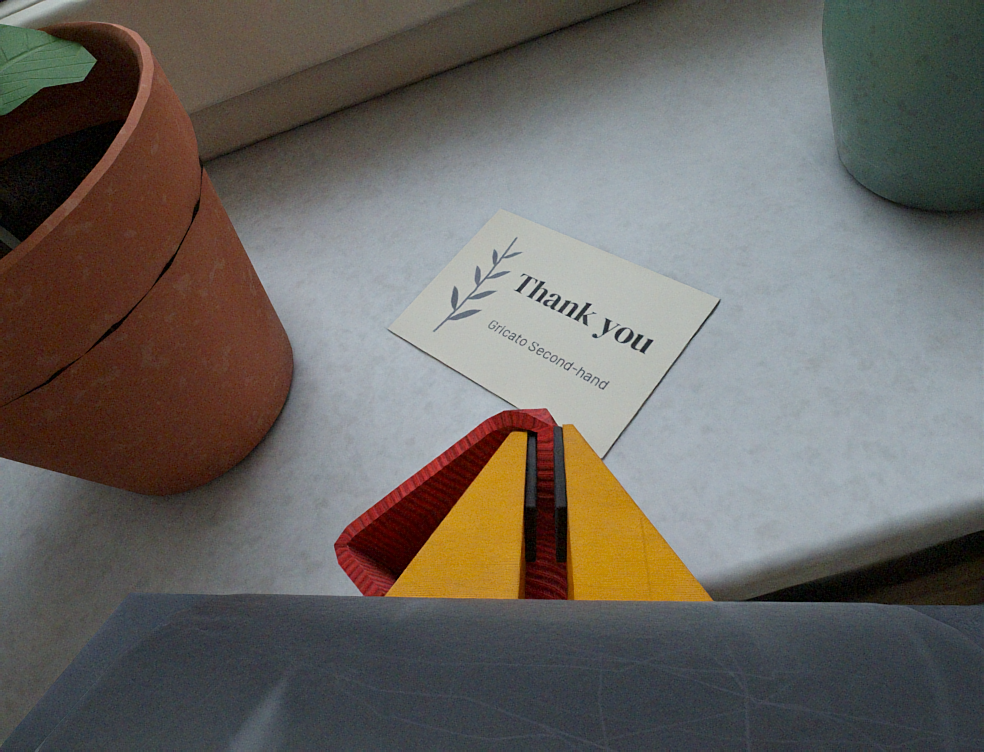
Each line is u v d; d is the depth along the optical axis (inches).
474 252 10.60
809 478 7.44
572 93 12.25
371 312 10.52
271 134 13.90
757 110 10.80
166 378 7.38
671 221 9.97
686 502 7.64
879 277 8.58
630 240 9.97
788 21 11.83
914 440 7.37
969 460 7.11
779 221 9.47
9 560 9.68
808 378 8.08
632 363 8.77
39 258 5.42
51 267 5.53
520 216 10.84
